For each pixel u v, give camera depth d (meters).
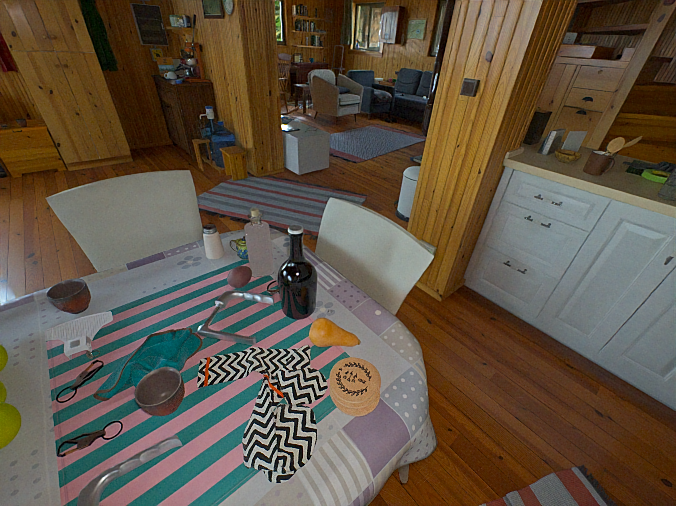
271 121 3.246
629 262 1.301
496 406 1.384
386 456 0.527
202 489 0.475
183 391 0.559
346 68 8.379
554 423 1.335
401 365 0.673
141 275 0.876
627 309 1.363
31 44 2.679
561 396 1.442
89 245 1.099
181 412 0.568
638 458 1.236
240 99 3.117
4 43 2.879
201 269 0.913
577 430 1.315
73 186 3.001
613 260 1.341
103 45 3.254
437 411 1.353
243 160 3.274
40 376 0.612
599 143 2.983
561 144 1.808
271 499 0.468
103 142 3.325
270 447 0.495
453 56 1.368
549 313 1.637
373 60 7.619
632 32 3.032
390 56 7.216
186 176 1.278
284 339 0.718
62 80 2.905
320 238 1.165
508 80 1.233
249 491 0.476
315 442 0.526
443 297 1.917
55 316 0.738
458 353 1.613
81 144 3.214
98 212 1.111
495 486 1.131
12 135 2.944
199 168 3.566
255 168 3.398
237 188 3.159
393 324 0.762
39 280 1.893
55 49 2.784
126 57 3.544
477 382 1.479
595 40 3.691
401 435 0.554
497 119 1.315
